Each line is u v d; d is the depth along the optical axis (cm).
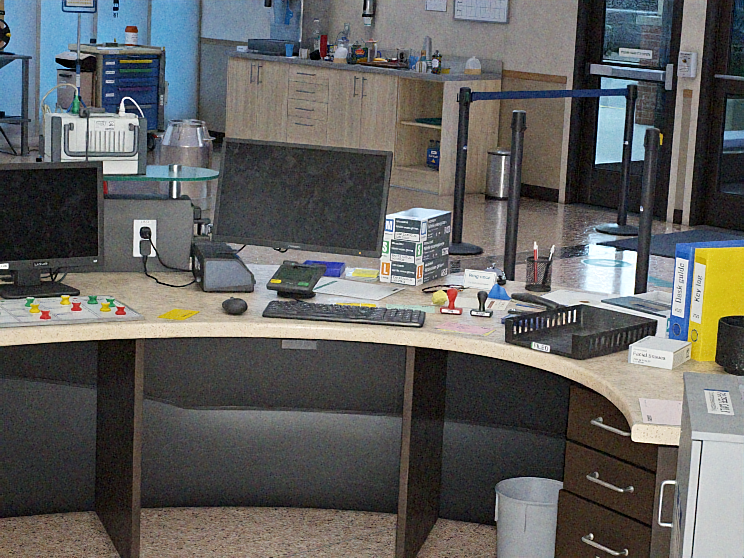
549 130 1285.7
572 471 434.6
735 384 355.5
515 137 883.9
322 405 538.8
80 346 520.6
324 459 542.1
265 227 506.8
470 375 530.8
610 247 1089.0
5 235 475.3
